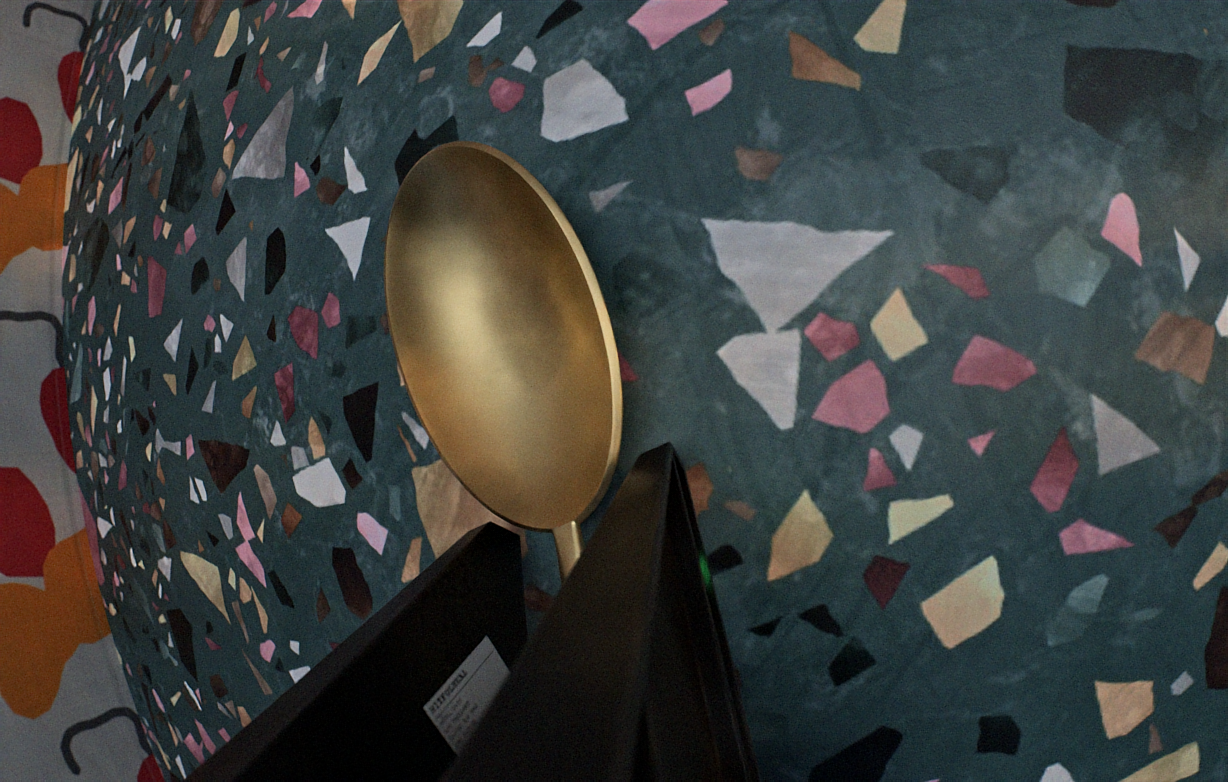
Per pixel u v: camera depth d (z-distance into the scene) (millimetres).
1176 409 76
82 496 265
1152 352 78
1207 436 73
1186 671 72
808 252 104
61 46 279
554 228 108
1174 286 76
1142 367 79
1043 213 86
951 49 91
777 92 105
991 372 91
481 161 112
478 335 127
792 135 104
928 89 93
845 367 101
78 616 243
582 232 122
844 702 100
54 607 230
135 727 249
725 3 108
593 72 120
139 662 240
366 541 150
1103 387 82
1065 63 82
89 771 209
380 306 146
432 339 124
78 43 293
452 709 80
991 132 89
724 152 109
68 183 284
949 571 93
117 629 252
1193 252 73
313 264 157
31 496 236
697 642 78
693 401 113
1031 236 87
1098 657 80
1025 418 88
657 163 115
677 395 114
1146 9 73
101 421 241
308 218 159
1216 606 70
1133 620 78
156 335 205
